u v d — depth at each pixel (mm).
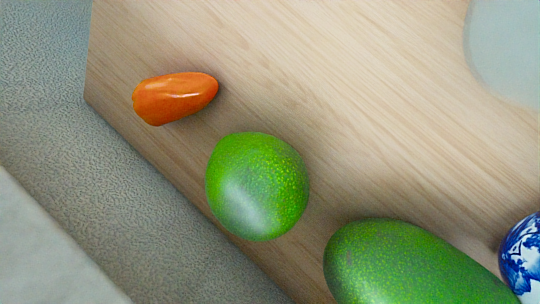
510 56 105
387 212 157
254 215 103
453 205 138
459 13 107
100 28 206
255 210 102
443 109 123
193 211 245
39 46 281
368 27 123
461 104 119
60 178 193
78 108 251
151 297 172
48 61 273
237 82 168
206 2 156
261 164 107
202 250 220
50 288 79
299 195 110
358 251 119
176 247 208
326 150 159
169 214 227
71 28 343
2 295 72
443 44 113
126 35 196
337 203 170
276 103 162
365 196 159
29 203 91
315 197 177
